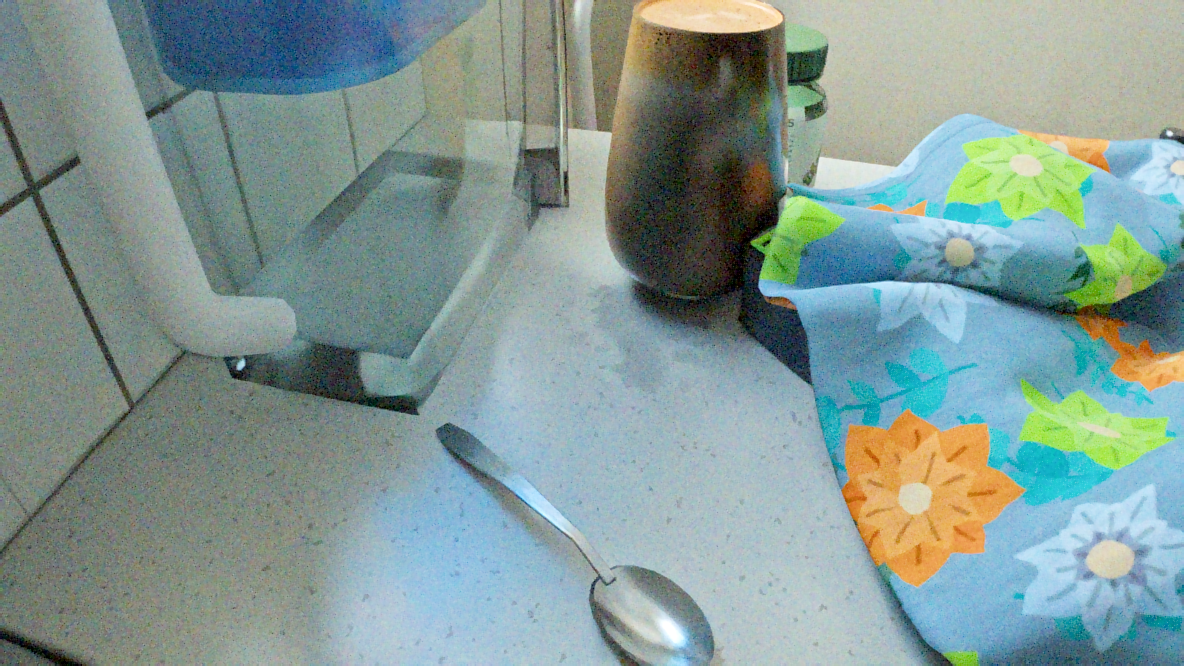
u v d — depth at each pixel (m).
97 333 0.269
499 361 0.319
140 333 0.291
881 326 0.244
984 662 0.181
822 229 0.260
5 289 0.226
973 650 0.182
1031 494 0.209
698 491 0.265
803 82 0.366
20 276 0.231
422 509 0.258
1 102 0.213
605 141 0.487
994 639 0.181
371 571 0.238
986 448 0.220
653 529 0.252
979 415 0.227
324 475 0.269
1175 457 0.183
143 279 0.192
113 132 0.166
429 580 0.236
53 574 0.230
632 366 0.317
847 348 0.243
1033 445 0.215
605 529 0.252
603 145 0.482
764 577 0.237
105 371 0.275
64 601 0.223
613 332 0.334
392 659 0.214
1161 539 0.169
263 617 0.223
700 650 0.211
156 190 0.181
